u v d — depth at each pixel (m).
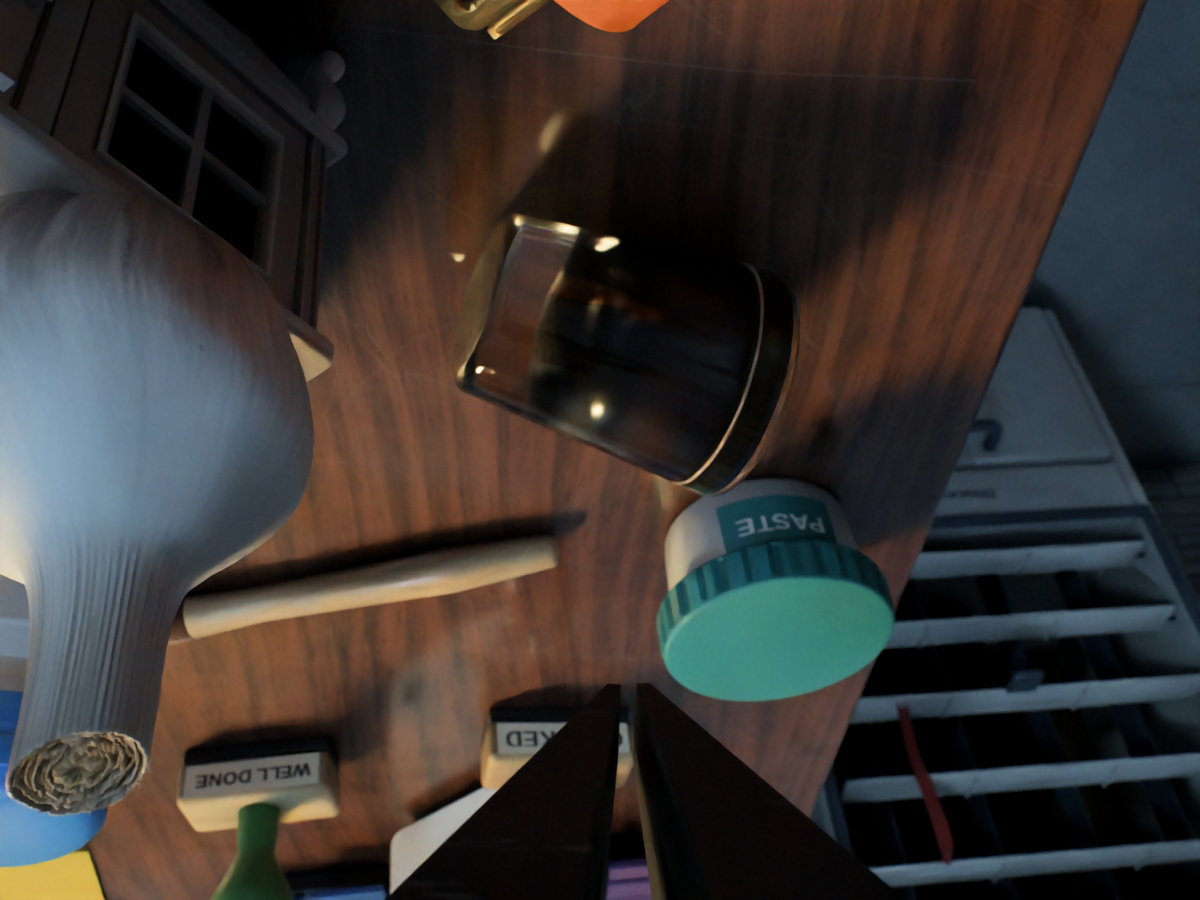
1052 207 0.273
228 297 0.133
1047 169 0.265
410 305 0.276
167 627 0.120
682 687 0.419
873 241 0.275
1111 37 0.242
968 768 0.982
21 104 0.151
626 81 0.238
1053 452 1.123
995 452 1.120
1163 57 1.143
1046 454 1.122
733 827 0.109
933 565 1.060
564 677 0.406
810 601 0.315
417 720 0.417
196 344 0.126
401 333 0.282
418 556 0.340
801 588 0.310
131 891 0.498
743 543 0.320
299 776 0.407
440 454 0.315
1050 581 1.161
